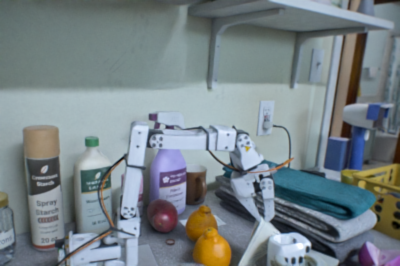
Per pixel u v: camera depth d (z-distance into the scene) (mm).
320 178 753
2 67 629
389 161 5127
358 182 802
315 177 761
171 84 855
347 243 633
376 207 801
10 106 652
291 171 807
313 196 653
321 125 1290
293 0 674
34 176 603
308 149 1284
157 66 819
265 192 533
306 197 668
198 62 888
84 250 504
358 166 1085
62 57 687
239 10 745
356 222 632
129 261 522
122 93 782
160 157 767
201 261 569
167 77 843
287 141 1195
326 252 652
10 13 616
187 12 833
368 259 571
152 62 809
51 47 670
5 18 613
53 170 614
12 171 682
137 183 488
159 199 735
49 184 613
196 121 931
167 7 798
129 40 762
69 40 687
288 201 703
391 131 4978
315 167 1302
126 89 786
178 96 876
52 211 629
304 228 668
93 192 681
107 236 525
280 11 702
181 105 888
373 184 771
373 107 989
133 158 477
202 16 845
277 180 738
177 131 520
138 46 778
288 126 1178
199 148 494
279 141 1168
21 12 626
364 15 836
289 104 1152
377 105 981
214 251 563
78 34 694
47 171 606
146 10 769
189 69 876
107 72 749
